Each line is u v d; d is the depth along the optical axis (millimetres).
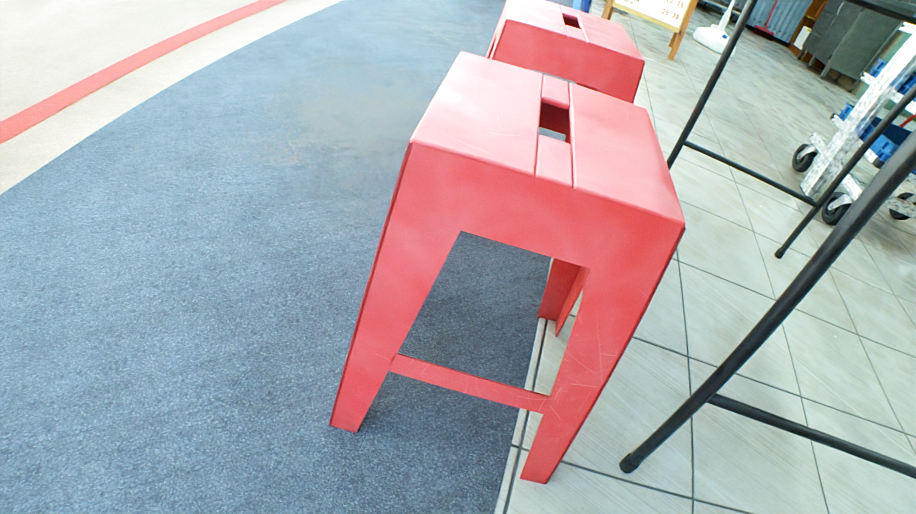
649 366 825
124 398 597
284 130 1156
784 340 944
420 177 390
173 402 613
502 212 394
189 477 545
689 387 806
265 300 776
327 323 769
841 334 1003
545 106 566
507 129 414
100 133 1026
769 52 4060
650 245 382
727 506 638
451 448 653
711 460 697
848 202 1322
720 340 906
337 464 605
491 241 991
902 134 1438
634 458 641
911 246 1505
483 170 375
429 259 438
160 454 556
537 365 788
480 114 425
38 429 528
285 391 667
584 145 422
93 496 491
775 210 1402
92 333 655
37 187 853
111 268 752
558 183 369
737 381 832
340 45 1629
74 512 471
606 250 394
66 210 825
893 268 1330
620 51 703
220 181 973
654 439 603
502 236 408
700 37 3147
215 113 1165
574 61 723
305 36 1648
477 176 379
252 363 688
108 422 565
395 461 624
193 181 957
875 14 3410
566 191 371
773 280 1105
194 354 676
